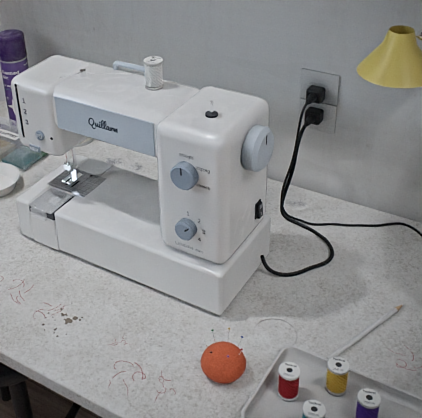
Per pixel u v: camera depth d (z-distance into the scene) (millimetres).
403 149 1206
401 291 1086
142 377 965
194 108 994
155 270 1084
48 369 986
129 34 1430
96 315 1073
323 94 1222
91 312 1079
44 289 1129
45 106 1088
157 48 1406
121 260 1119
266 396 924
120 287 1125
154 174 1407
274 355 988
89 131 1063
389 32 931
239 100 1008
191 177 948
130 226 1121
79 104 1049
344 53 1188
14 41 1498
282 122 1318
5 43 1497
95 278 1146
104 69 1124
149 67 1033
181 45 1370
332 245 1190
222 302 1039
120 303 1093
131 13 1403
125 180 1237
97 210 1163
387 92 1176
